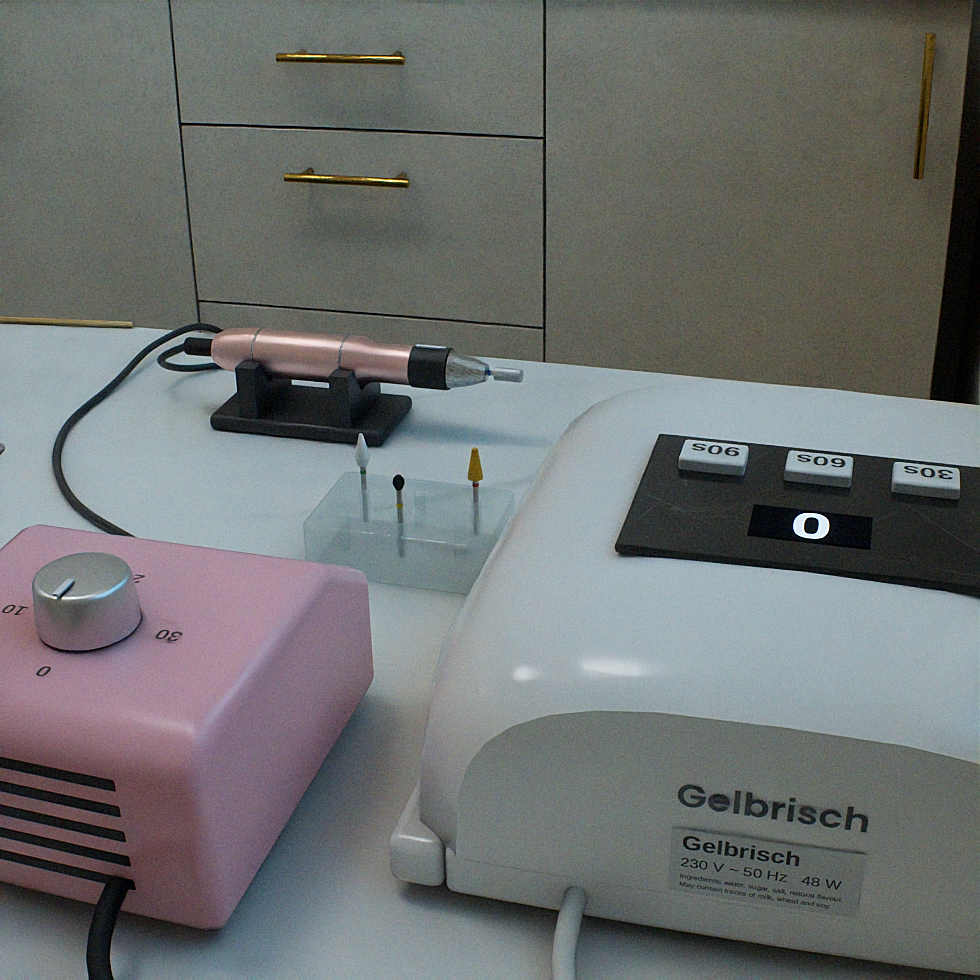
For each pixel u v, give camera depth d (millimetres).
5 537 592
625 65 1658
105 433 685
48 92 1876
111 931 363
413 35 1709
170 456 661
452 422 690
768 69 1614
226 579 419
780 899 361
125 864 372
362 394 677
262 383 679
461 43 1698
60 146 1909
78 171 1919
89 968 354
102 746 357
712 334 1782
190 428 689
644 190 1721
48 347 791
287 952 380
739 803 351
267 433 678
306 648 414
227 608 405
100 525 597
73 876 381
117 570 391
